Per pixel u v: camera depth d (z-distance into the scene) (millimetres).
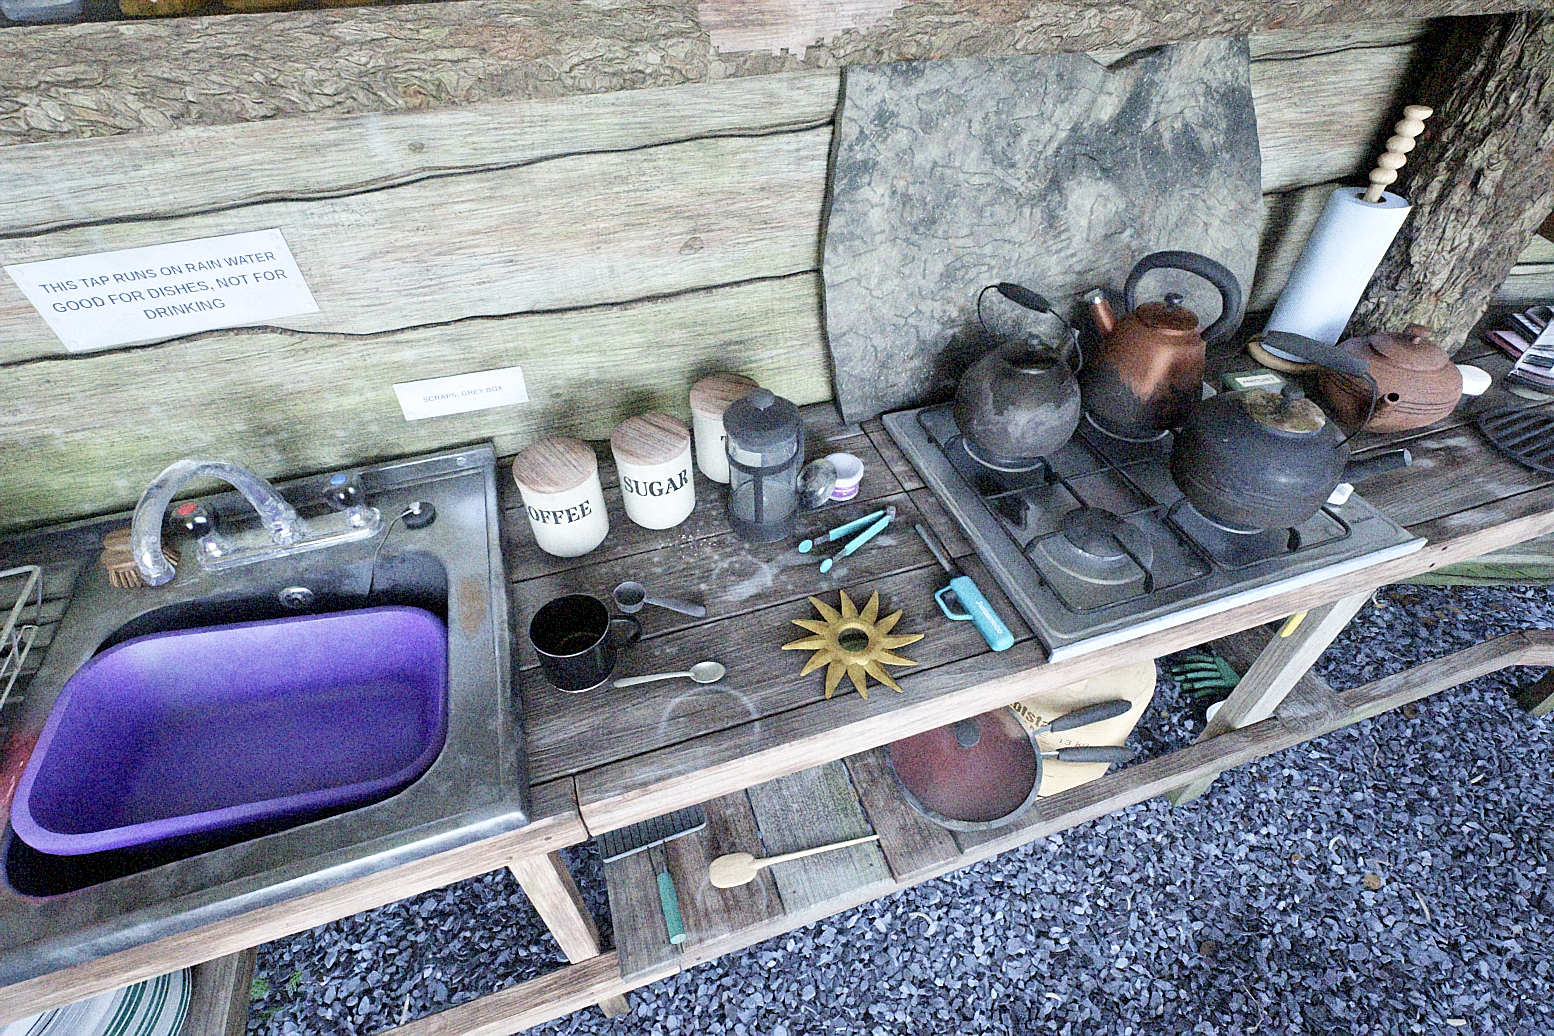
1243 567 966
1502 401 1296
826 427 1252
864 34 741
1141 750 1781
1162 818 1659
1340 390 1202
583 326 1084
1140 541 1016
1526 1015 1387
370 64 628
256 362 973
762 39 716
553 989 1127
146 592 958
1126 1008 1397
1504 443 1180
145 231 841
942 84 978
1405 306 1308
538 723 843
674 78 724
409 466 1096
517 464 961
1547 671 1944
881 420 1264
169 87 599
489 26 638
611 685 879
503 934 1495
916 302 1160
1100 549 978
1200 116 1123
